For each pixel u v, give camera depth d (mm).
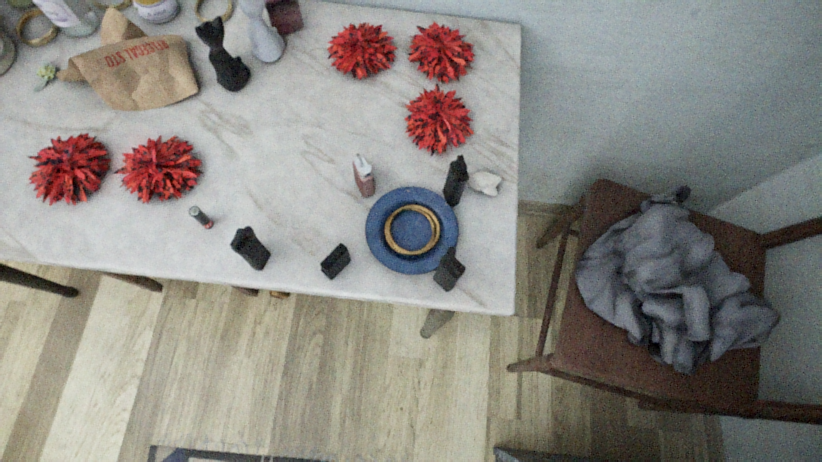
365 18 729
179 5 723
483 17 753
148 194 592
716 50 769
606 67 833
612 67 832
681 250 851
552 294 1118
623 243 900
